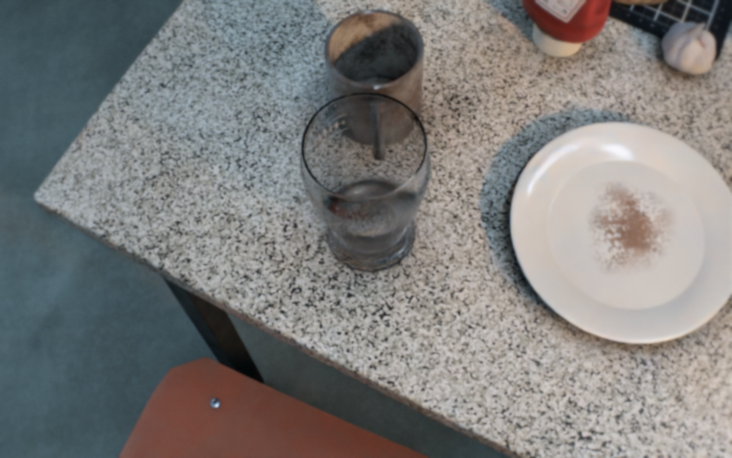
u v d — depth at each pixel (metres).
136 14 1.772
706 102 0.745
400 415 1.381
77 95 1.688
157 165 0.740
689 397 0.630
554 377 0.644
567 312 0.646
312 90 0.766
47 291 1.503
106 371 1.434
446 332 0.663
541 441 0.623
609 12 0.788
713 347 0.646
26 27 1.778
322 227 0.707
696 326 0.635
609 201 0.697
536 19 0.744
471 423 0.632
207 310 1.030
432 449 1.355
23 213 1.575
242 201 0.721
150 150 0.747
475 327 0.664
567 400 0.635
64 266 1.523
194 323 1.085
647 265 0.671
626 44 0.775
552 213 0.695
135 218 0.719
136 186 0.732
